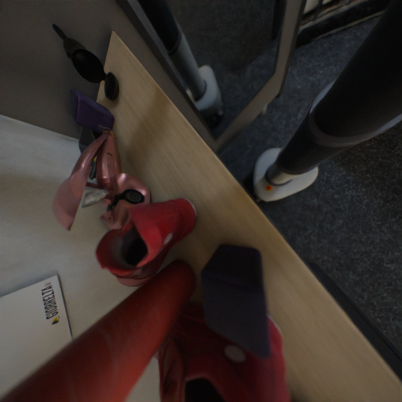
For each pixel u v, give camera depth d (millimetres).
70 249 234
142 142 208
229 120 741
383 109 125
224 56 429
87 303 209
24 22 213
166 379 105
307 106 790
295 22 486
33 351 151
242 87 589
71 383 62
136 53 316
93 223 292
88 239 265
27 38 225
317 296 98
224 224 137
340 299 502
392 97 111
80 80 300
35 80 265
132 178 187
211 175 141
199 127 663
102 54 287
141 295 114
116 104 244
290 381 115
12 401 55
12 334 148
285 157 357
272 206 952
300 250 881
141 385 198
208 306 84
